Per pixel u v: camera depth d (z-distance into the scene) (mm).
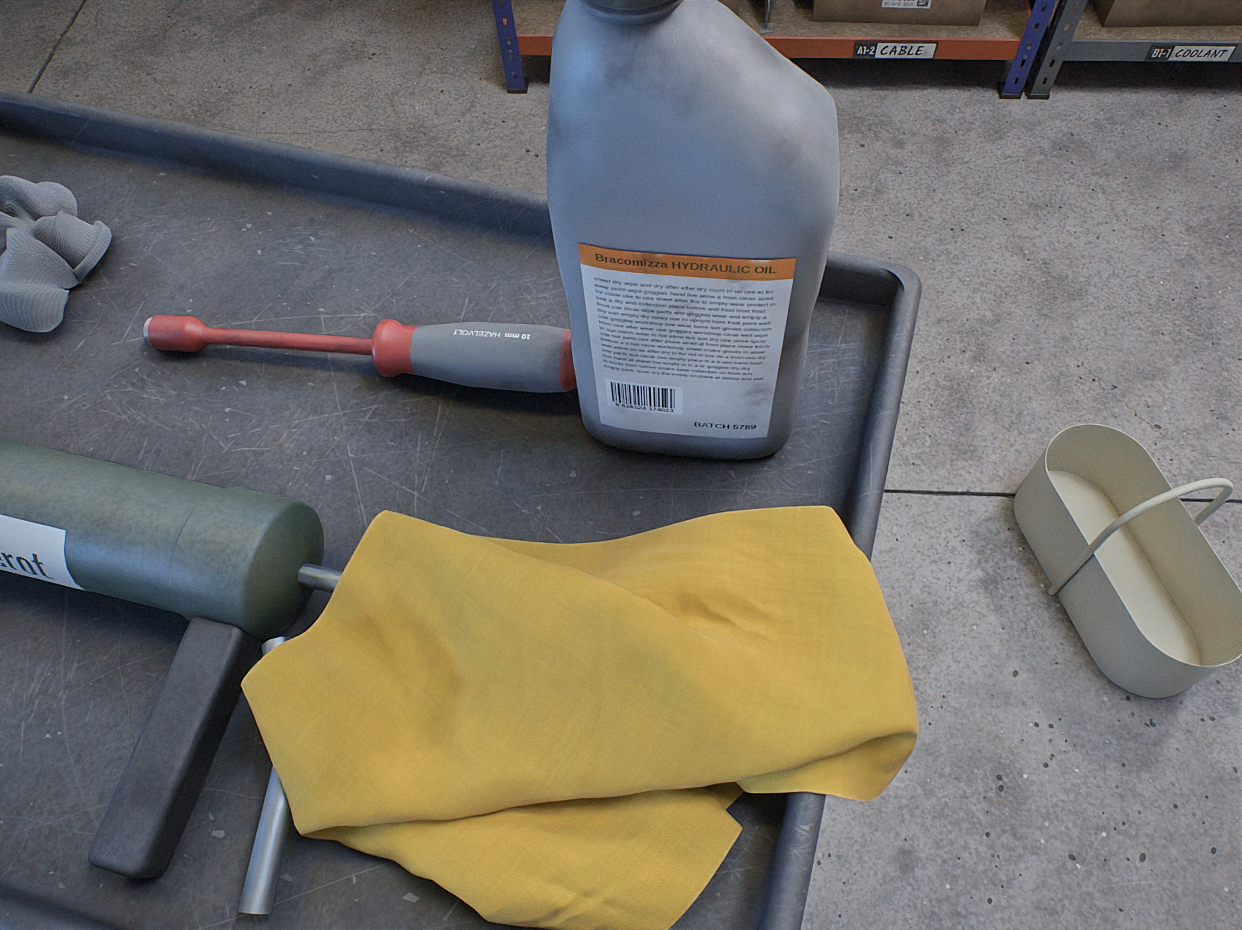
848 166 1718
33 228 487
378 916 339
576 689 342
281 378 468
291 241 517
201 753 351
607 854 333
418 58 1911
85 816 360
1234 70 1837
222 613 359
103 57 1935
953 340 1502
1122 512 1318
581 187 297
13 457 383
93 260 494
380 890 344
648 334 356
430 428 450
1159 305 1531
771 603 364
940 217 1645
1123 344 1491
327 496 432
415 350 443
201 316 490
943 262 1590
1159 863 1093
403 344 444
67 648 396
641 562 380
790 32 1729
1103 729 1175
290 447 446
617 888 328
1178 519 1204
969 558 1301
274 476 438
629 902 327
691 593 359
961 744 1169
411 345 444
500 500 429
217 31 1974
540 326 443
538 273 501
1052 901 1075
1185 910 1067
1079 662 1221
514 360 433
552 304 489
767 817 354
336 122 1813
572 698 343
